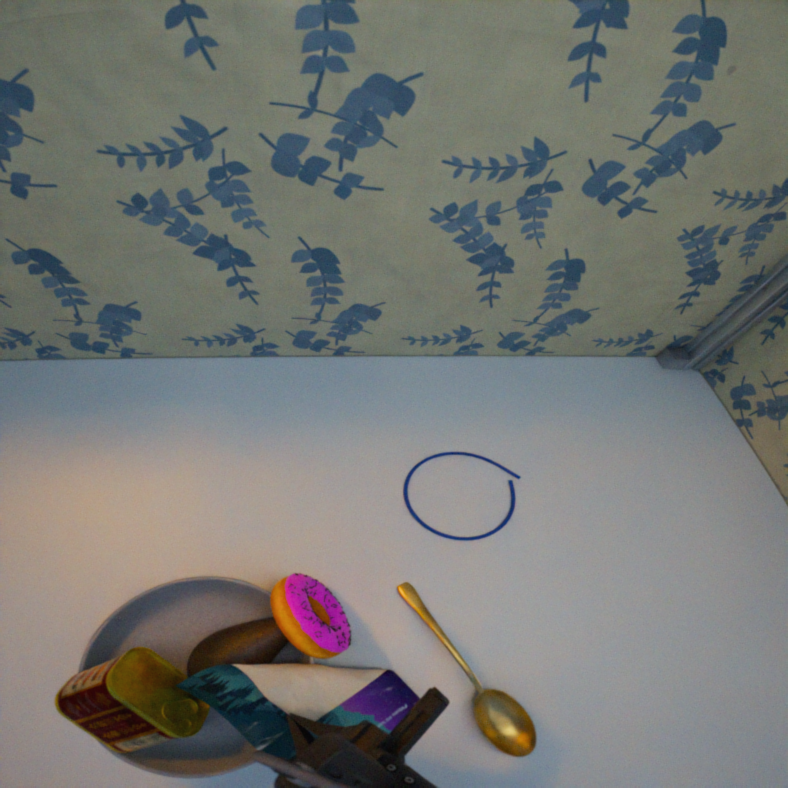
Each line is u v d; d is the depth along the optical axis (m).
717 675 0.457
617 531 0.569
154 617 0.429
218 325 0.620
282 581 0.420
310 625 0.377
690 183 0.461
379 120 0.378
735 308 0.670
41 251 0.465
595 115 0.385
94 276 0.510
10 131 0.337
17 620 0.417
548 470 0.621
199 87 0.333
